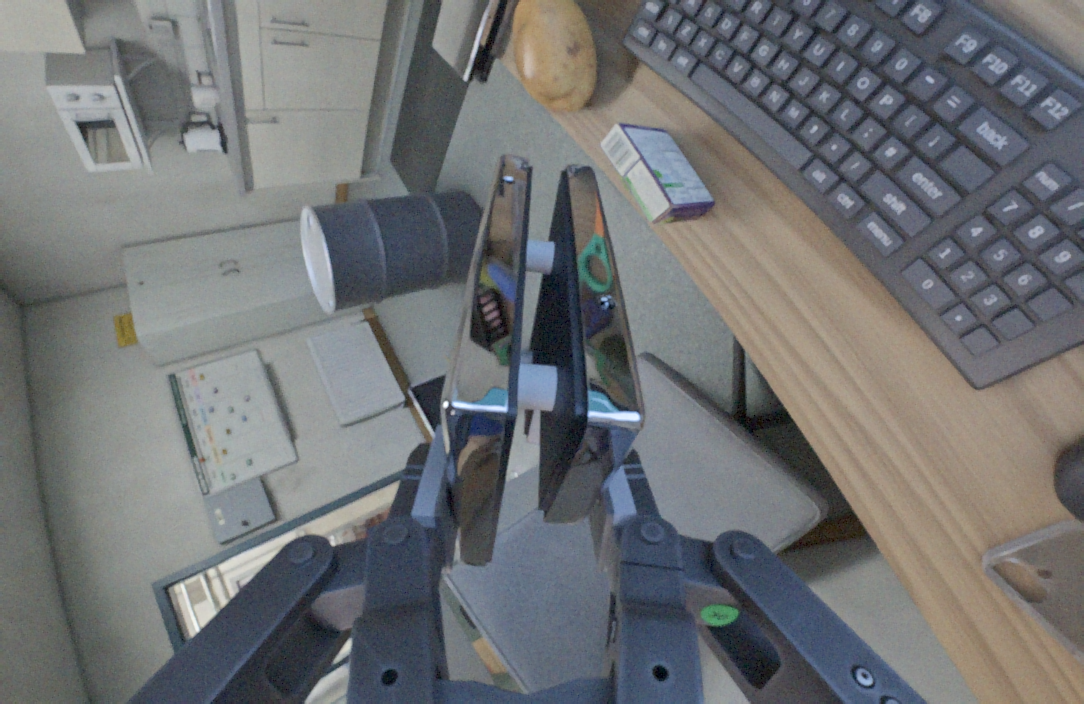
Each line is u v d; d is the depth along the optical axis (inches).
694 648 2.09
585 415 2.71
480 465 3.01
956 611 10.17
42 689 51.42
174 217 95.62
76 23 49.08
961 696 16.09
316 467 103.86
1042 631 8.55
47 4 44.27
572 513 3.76
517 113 57.29
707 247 13.67
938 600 10.51
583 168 5.20
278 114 71.32
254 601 2.42
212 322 96.14
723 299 13.82
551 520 3.94
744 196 12.09
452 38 18.20
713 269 13.77
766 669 2.71
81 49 50.65
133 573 73.64
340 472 106.13
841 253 10.44
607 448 2.78
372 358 122.71
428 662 2.02
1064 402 7.43
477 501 3.57
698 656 2.05
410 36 72.08
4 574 53.87
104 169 65.57
